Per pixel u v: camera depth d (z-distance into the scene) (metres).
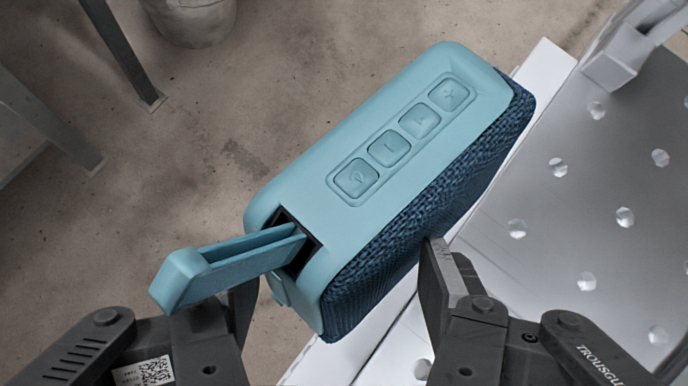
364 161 0.142
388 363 0.275
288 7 1.325
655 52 0.347
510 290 0.293
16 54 1.208
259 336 1.110
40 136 0.946
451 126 0.147
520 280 0.295
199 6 1.033
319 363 0.274
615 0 1.453
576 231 0.307
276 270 0.144
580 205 0.312
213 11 1.116
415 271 0.292
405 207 0.138
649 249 0.310
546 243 0.303
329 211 0.136
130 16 1.267
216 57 1.265
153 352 0.112
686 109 0.338
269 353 1.103
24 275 1.086
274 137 1.230
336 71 1.294
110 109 1.200
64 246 1.110
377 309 0.284
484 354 0.094
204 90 1.240
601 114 0.333
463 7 1.387
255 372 1.090
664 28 0.306
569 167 0.317
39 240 1.108
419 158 0.143
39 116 0.881
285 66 1.281
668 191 0.321
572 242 0.305
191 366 0.090
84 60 1.224
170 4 1.017
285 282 0.147
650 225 0.314
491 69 0.159
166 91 1.228
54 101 1.190
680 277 0.307
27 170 1.143
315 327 0.174
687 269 0.322
